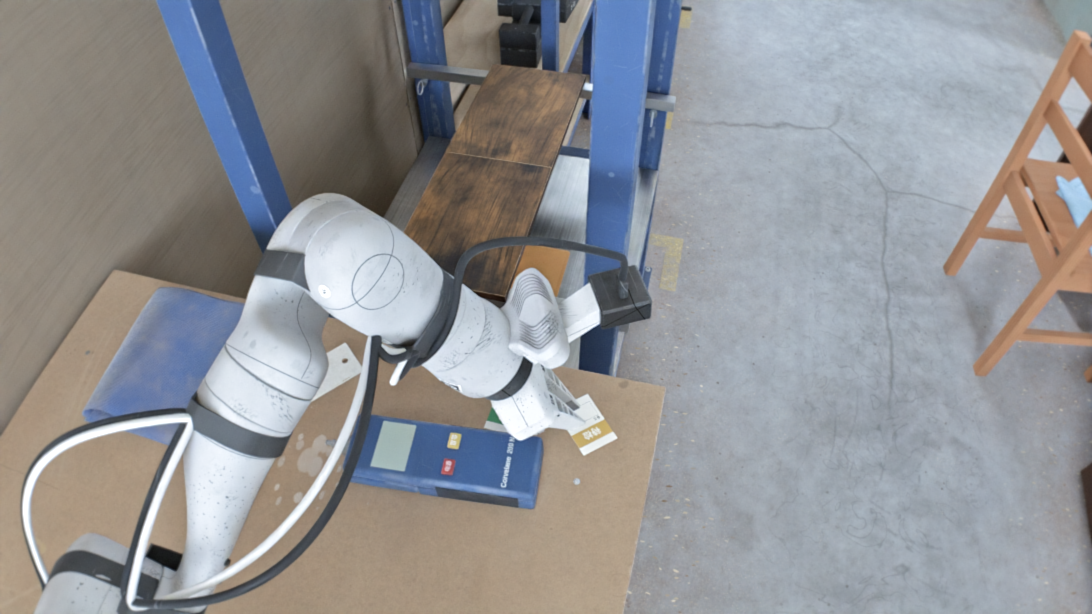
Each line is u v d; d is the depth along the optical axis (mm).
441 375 540
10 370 724
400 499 670
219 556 434
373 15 1488
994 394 1647
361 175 1612
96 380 756
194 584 429
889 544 1423
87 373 762
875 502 1486
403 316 459
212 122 830
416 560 632
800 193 2111
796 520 1470
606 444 705
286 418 438
